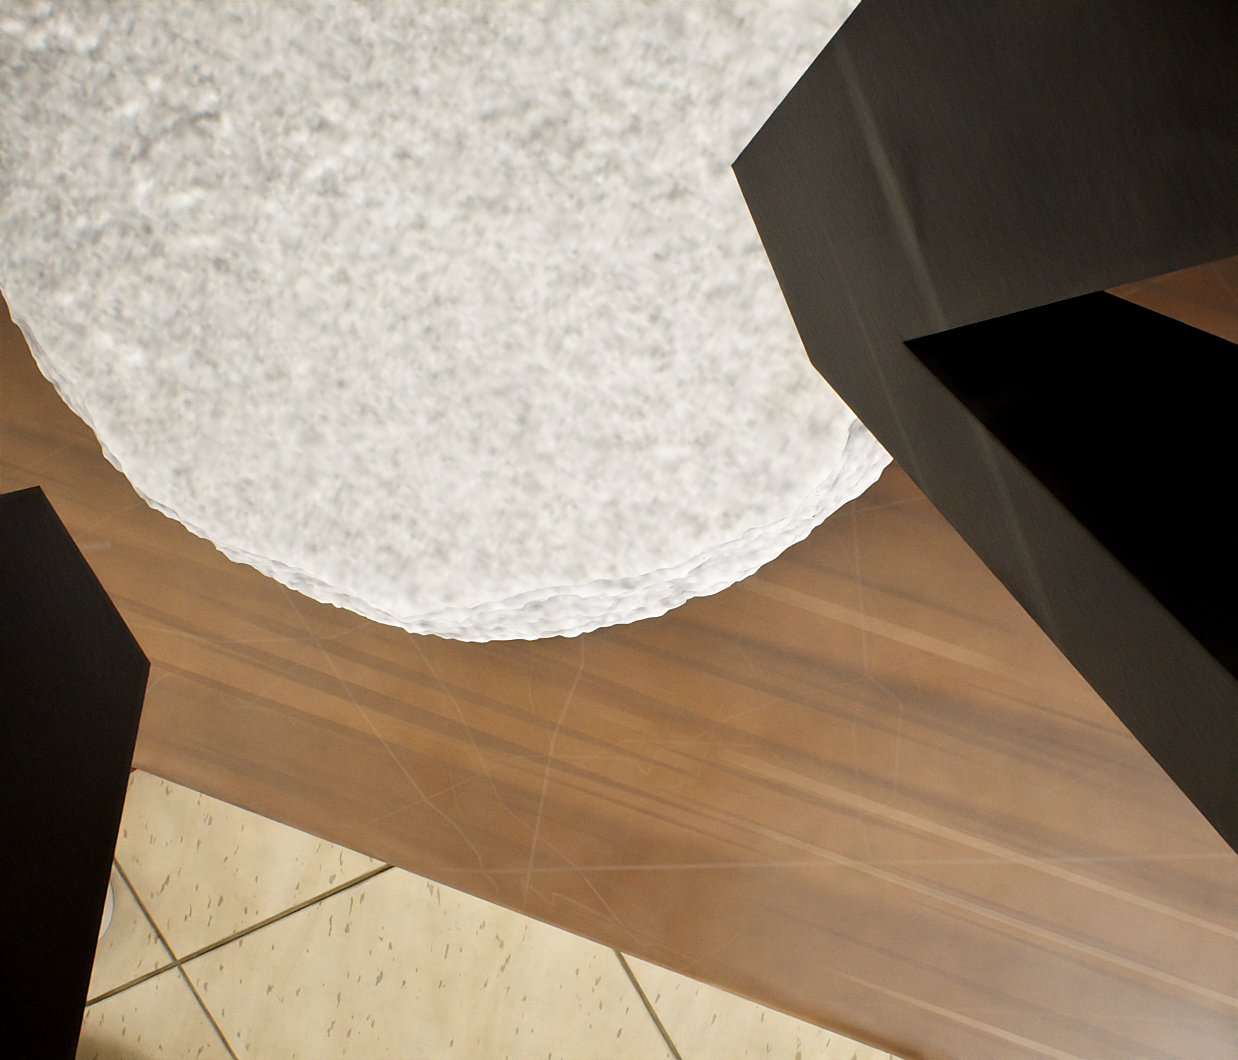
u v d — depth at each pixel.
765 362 0.145
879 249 0.059
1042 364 0.058
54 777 0.070
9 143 0.157
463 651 0.169
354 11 0.146
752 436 0.147
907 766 0.160
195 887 1.189
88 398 0.162
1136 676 0.054
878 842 0.163
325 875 1.160
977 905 0.162
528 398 0.151
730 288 0.144
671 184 0.143
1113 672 0.056
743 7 0.138
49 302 0.160
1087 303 0.060
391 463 0.156
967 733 0.158
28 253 0.160
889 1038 0.169
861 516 0.155
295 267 0.153
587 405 0.150
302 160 0.151
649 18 0.140
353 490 0.158
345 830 0.178
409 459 0.155
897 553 0.155
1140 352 0.057
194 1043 1.225
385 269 0.151
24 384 0.173
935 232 0.052
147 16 0.151
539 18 0.142
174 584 0.175
